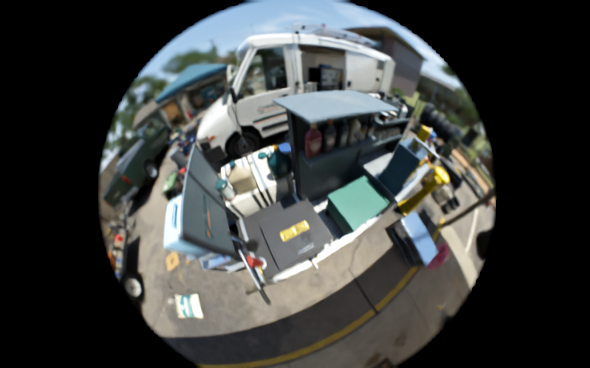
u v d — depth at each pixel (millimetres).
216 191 910
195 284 1351
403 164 820
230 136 2192
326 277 1449
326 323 1083
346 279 1402
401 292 1137
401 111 831
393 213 1865
